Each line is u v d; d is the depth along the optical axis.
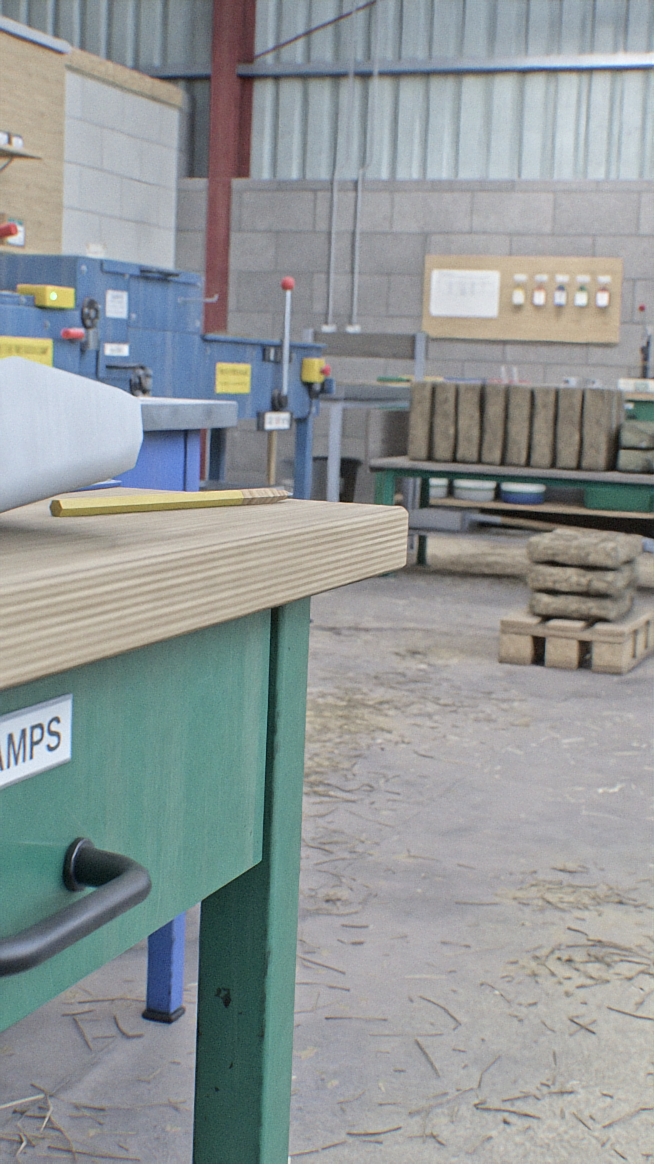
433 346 10.288
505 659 5.416
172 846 0.734
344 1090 2.158
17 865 0.610
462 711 4.625
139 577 0.584
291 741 0.847
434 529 7.634
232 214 10.659
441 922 2.835
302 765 0.865
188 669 0.734
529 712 4.649
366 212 10.351
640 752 4.204
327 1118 2.075
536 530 10.179
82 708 0.646
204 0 10.901
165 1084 2.153
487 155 10.391
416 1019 2.405
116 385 4.624
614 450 7.448
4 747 0.591
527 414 7.361
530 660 5.410
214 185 10.682
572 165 10.188
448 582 7.486
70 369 4.350
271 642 0.826
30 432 0.616
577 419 7.289
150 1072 2.188
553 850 3.297
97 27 11.182
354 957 2.649
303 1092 2.147
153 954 2.350
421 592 7.109
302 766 0.865
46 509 0.767
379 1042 2.317
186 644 0.730
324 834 3.343
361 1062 2.247
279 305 10.610
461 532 7.621
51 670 0.533
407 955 2.668
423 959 2.653
